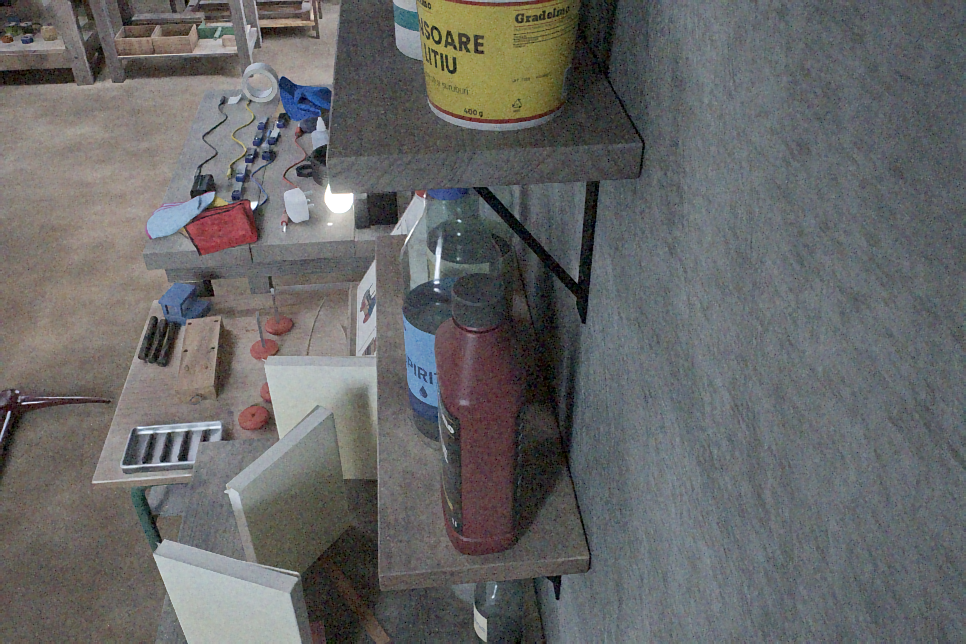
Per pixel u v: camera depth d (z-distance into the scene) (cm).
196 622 88.3
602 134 45.6
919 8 20.9
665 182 42.0
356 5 62.9
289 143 200.4
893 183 22.5
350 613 101.2
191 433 138.2
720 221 35.0
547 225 77.9
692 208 38.3
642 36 44.3
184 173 188.7
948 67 19.9
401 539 68.4
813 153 26.7
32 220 337.7
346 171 44.0
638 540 52.0
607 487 59.8
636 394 50.2
